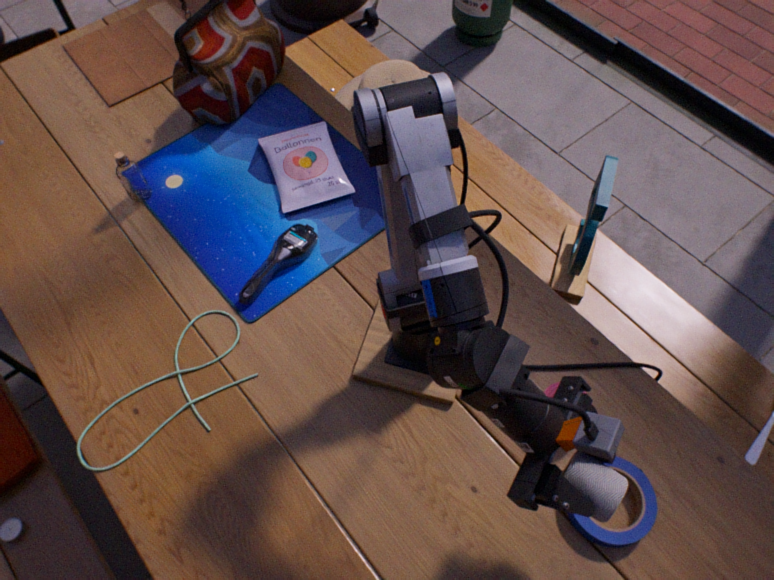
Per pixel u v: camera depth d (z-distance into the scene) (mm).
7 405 1198
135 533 817
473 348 563
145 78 1272
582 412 553
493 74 2399
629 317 1308
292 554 800
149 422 896
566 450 626
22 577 1069
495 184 1503
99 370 940
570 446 610
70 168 1154
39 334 974
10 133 1204
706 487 833
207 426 887
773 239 1973
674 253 1953
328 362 939
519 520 816
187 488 846
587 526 787
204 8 1083
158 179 1131
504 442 870
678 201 2060
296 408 902
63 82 1277
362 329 967
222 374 932
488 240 608
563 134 2227
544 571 784
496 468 852
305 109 1218
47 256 1051
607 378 917
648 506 798
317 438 878
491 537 806
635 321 1302
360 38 1797
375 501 832
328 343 955
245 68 1153
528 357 937
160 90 1259
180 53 1077
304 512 826
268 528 817
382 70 1577
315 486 844
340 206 1090
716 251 1957
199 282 1018
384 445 871
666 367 1247
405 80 1556
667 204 2054
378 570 788
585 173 2131
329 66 1736
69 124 1214
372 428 884
